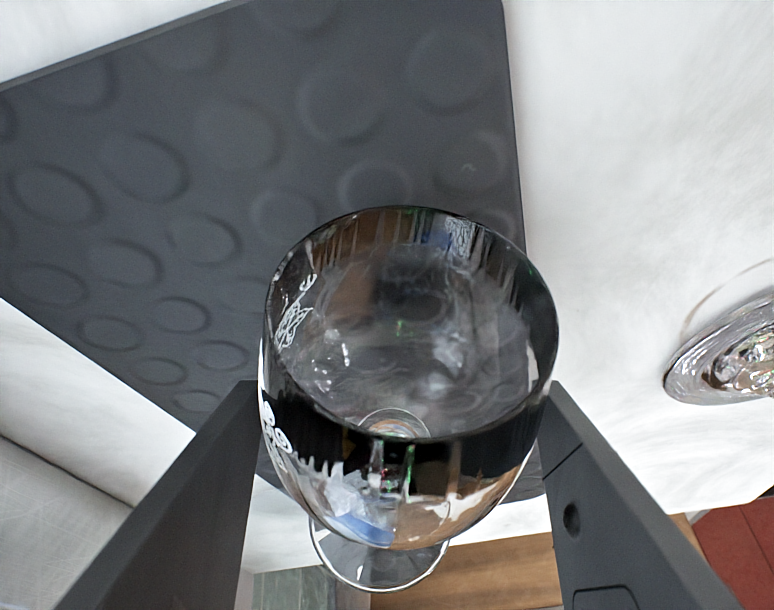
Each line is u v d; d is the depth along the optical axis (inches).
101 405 6.52
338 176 3.96
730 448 10.24
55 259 4.32
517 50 3.49
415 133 3.73
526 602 23.87
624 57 3.61
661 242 5.18
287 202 4.10
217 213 4.12
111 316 4.96
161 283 4.68
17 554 6.75
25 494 7.03
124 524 2.44
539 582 24.31
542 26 3.38
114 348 5.36
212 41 3.09
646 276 5.59
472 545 25.72
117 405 6.56
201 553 2.99
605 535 2.86
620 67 3.66
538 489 10.53
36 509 7.18
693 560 2.21
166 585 2.54
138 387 5.99
